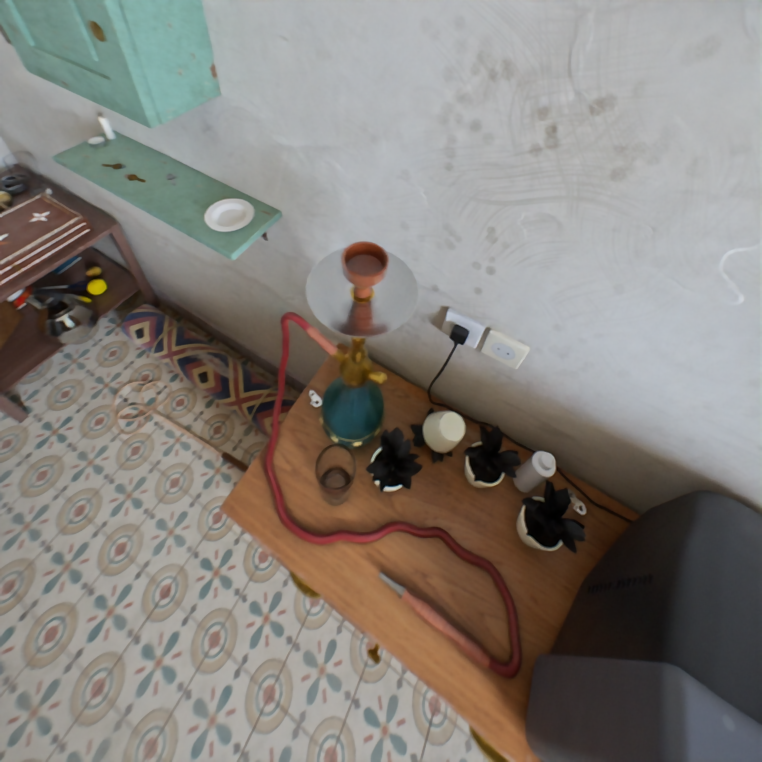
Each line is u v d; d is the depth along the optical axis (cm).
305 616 123.2
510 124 57.2
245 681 113.9
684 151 48.4
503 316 81.4
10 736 105.1
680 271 57.4
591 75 48.5
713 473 78.1
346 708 112.0
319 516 89.9
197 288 160.5
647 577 62.3
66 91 117.5
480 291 80.4
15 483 141.4
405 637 78.0
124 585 125.3
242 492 92.0
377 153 72.6
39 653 115.3
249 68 75.9
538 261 68.9
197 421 159.0
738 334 58.8
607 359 74.2
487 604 82.2
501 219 67.6
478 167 63.9
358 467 97.4
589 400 83.4
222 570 128.9
